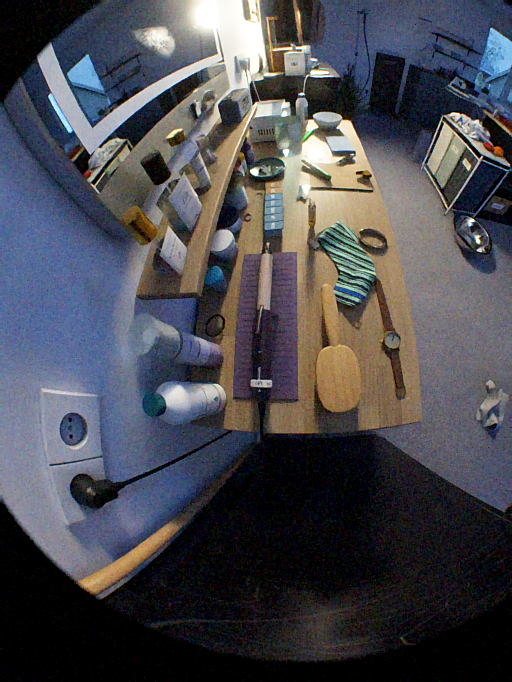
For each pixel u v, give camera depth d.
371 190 0.521
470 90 1.326
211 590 0.074
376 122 2.091
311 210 0.422
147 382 0.256
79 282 0.148
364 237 0.465
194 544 0.168
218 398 0.314
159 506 0.187
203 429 0.404
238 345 0.382
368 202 0.507
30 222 0.073
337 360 0.343
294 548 0.199
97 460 0.117
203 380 0.362
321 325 0.395
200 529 0.215
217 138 0.388
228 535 0.217
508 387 0.944
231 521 0.264
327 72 0.644
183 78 0.201
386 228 0.475
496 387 0.958
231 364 0.373
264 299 0.369
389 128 2.031
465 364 1.036
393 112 2.297
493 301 1.171
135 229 0.166
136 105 0.137
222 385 0.358
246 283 0.428
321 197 0.516
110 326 0.196
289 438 0.946
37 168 0.061
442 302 1.185
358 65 1.661
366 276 0.414
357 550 0.182
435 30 0.789
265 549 0.192
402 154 1.781
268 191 0.499
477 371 1.012
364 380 0.356
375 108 2.200
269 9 0.616
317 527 0.263
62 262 0.122
